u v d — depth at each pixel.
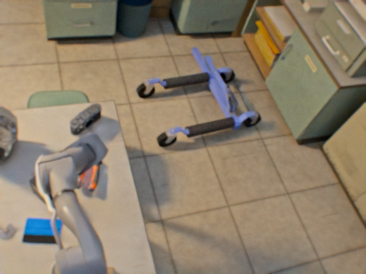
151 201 2.001
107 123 1.329
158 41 2.745
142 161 2.133
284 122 2.529
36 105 1.672
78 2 2.258
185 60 2.686
